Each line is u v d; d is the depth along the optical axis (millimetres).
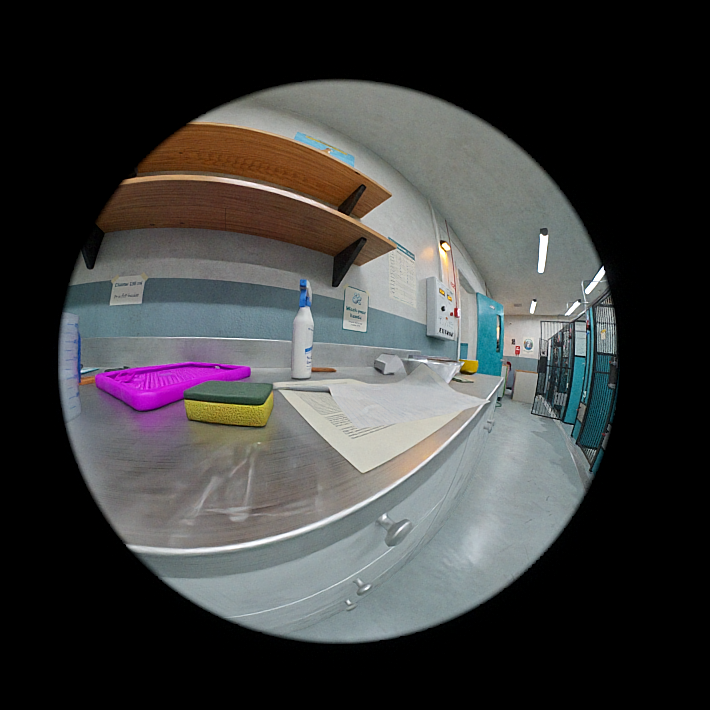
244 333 523
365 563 138
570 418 1106
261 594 56
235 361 499
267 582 60
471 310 2128
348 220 427
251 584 52
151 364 336
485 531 445
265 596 57
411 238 993
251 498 66
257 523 51
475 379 529
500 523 445
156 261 306
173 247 330
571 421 1076
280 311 585
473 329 2117
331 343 696
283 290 580
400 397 284
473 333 2121
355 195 527
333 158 358
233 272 472
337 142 566
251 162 326
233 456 97
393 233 882
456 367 361
